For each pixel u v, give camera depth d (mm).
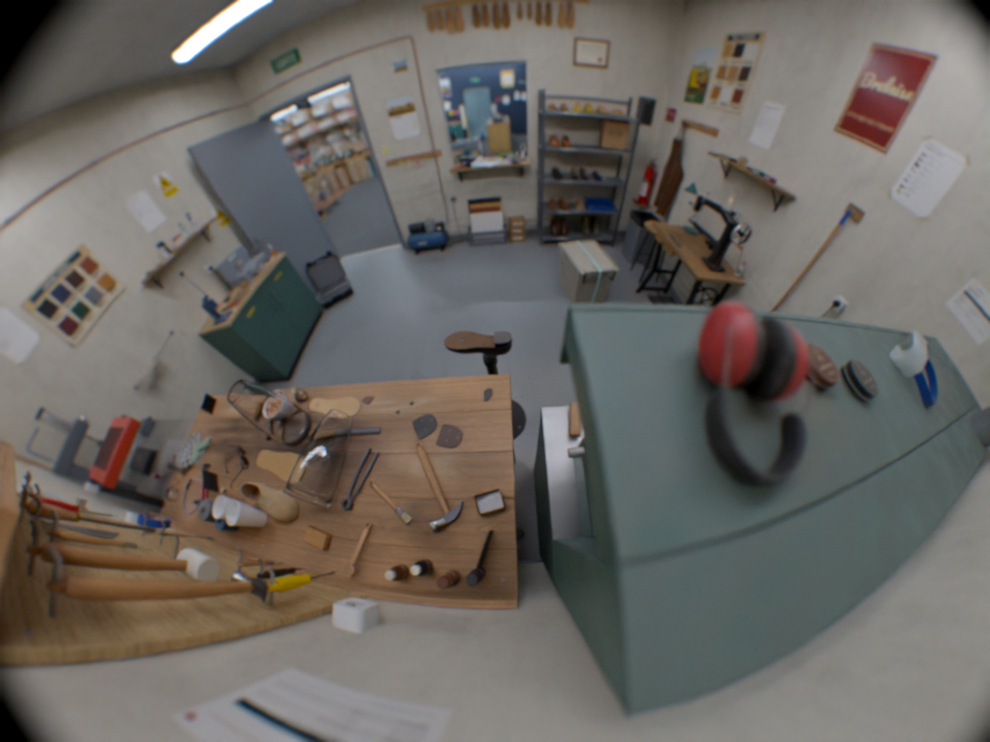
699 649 124
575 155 2244
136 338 815
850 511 151
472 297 2480
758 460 199
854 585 111
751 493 184
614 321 300
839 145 480
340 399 864
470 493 689
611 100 1696
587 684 188
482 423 800
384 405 847
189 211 1047
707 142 1358
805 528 156
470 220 2864
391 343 2214
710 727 86
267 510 593
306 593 382
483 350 1065
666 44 1138
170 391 1099
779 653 104
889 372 239
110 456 413
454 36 1196
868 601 112
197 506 615
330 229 4045
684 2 758
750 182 1125
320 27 853
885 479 155
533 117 1903
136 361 825
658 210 2179
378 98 1571
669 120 1678
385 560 589
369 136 1878
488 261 2822
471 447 760
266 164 1590
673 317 303
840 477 172
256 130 1320
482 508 660
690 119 1424
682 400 240
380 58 1251
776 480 159
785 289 1093
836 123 437
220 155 1079
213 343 1454
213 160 1036
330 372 2082
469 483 704
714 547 165
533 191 2626
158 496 664
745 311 197
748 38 566
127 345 752
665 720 110
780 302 1105
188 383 1260
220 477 693
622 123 1757
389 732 109
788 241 990
